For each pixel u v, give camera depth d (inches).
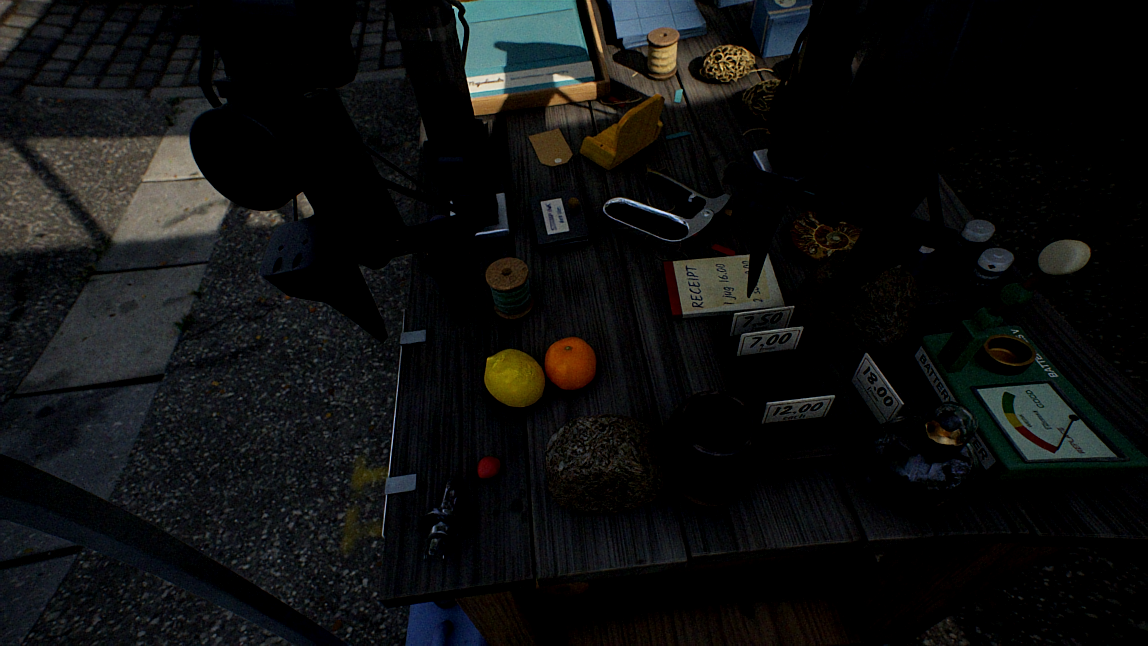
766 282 29.65
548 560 22.81
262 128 14.74
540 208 33.96
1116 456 22.30
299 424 65.46
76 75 113.04
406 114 100.33
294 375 69.55
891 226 18.01
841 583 42.30
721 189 34.69
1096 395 25.14
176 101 107.18
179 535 59.28
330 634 38.36
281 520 59.05
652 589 42.98
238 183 15.66
